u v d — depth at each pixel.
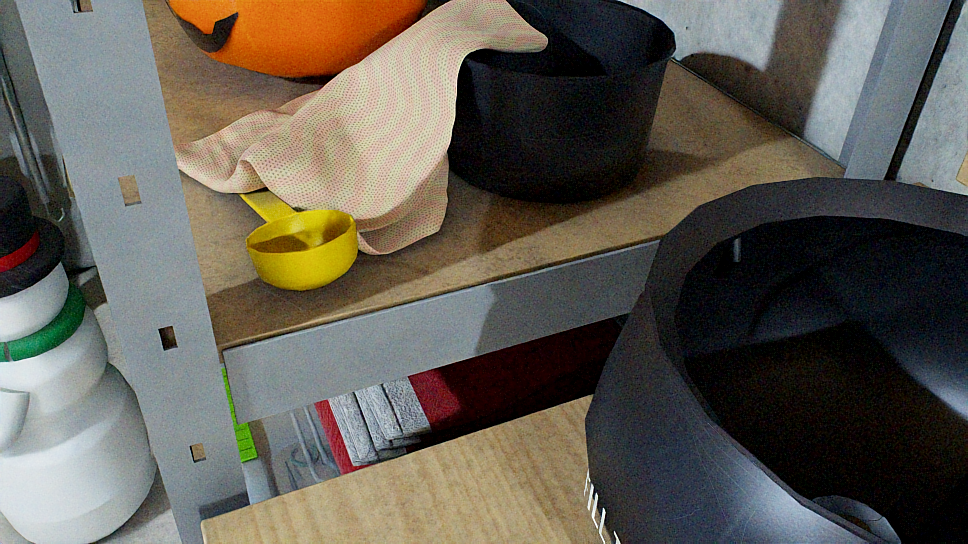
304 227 0.433
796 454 0.422
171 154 0.311
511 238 0.460
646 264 0.471
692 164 0.538
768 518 0.242
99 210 0.311
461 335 0.438
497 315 0.441
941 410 0.413
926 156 0.505
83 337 1.216
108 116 0.293
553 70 0.579
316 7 0.549
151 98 0.296
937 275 0.392
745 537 0.245
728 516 0.250
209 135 0.547
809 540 0.235
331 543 0.399
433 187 0.475
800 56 0.580
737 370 0.433
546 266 0.444
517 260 0.443
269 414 0.411
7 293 1.072
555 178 0.478
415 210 0.461
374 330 0.409
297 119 0.475
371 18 0.574
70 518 1.263
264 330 0.389
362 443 0.570
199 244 0.444
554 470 0.441
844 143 0.543
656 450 0.275
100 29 0.276
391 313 0.408
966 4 0.460
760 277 0.413
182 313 0.353
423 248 0.449
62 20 0.270
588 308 0.471
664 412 0.278
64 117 0.287
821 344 0.432
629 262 0.463
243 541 0.398
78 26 0.273
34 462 1.216
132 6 0.276
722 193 0.509
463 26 0.484
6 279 1.077
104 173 0.304
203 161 0.502
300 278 0.390
